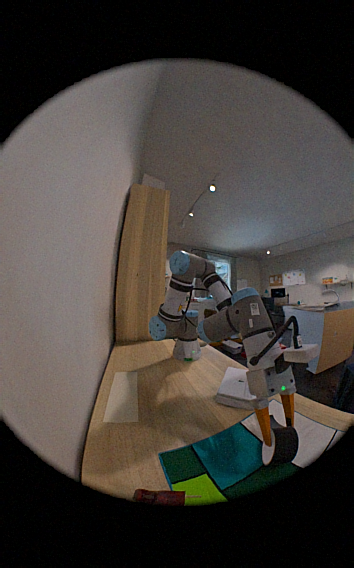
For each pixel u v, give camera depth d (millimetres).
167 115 565
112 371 342
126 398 235
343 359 722
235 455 91
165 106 483
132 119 269
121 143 283
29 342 80
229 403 217
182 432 154
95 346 319
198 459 94
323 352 783
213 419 183
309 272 2753
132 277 697
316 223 1650
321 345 796
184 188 1478
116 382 291
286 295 3341
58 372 121
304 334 1060
